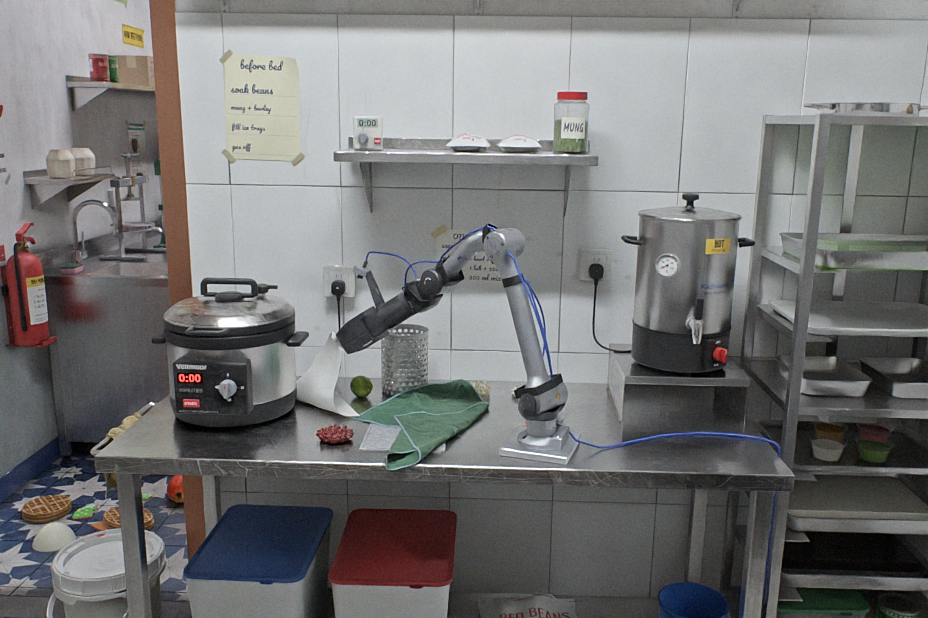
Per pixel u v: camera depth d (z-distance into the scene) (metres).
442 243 2.263
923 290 2.224
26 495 3.417
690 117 2.166
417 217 2.251
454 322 2.314
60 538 3.007
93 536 2.549
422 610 1.985
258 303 1.981
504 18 2.126
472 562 2.481
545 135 2.190
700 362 1.968
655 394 2.244
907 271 2.238
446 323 2.316
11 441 3.417
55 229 3.726
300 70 2.174
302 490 2.447
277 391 1.977
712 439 1.931
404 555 2.080
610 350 2.199
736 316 2.282
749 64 2.132
